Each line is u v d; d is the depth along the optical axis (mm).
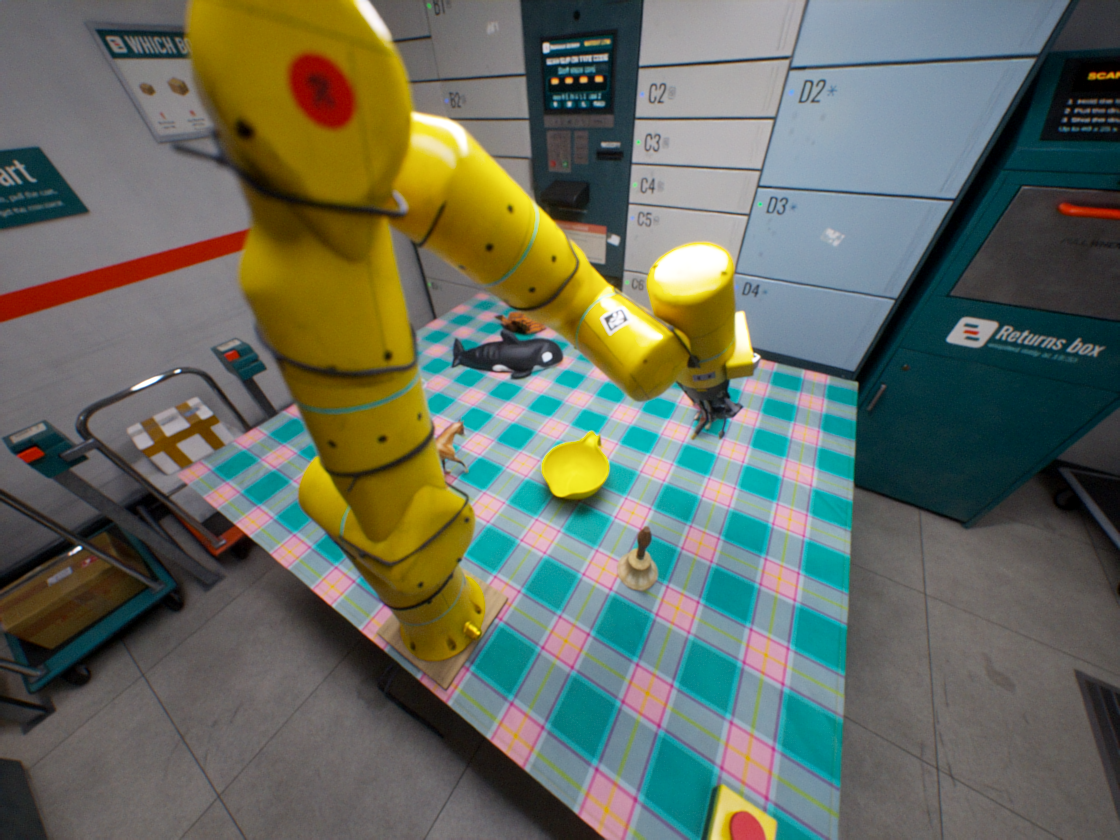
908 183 1172
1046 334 1203
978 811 1062
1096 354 1171
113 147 1419
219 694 1349
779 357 1689
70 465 1161
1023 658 1324
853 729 1203
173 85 1489
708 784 548
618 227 1734
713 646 678
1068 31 1187
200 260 1725
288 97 186
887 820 1057
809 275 1449
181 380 1808
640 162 1532
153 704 1335
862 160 1196
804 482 934
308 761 1204
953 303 1277
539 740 592
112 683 1389
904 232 1240
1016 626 1398
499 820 1089
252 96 179
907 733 1191
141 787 1175
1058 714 1209
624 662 666
